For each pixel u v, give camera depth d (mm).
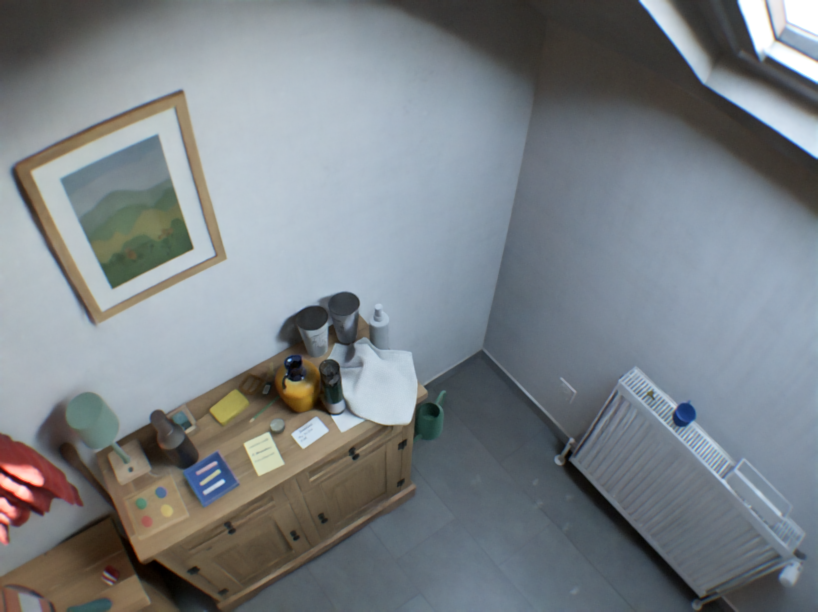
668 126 1221
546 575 1936
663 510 1715
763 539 1335
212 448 1377
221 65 924
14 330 971
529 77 1483
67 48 711
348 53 1081
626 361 1759
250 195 1179
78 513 1483
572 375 2055
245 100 1010
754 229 1141
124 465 1301
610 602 1853
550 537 2037
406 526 2064
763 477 1351
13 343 987
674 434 1521
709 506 1502
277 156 1154
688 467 1523
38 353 1050
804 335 1126
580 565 1958
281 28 946
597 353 1871
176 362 1368
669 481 1628
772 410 1298
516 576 1936
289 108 1089
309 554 1881
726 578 1543
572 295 1848
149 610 1463
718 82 883
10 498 1075
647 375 1698
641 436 1671
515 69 1425
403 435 1678
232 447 1383
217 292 1307
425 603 1867
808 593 1382
